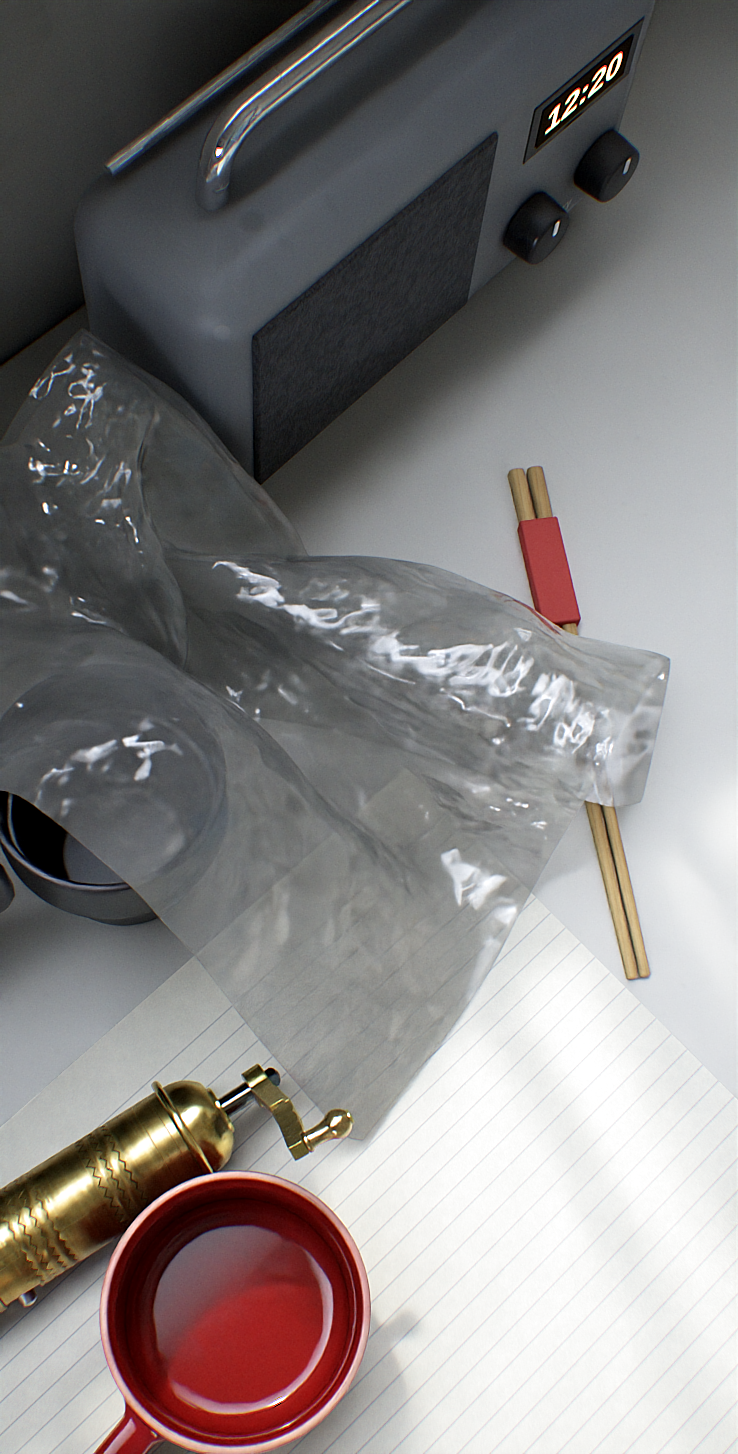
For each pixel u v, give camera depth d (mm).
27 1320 605
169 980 651
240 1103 611
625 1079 648
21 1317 606
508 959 661
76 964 652
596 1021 655
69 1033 642
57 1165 591
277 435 671
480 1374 607
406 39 622
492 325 764
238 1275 607
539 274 775
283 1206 607
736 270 782
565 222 713
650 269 779
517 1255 623
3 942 653
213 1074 640
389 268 640
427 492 732
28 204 679
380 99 612
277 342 609
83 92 652
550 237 711
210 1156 596
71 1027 643
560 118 669
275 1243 612
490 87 621
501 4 630
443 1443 599
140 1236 563
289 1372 597
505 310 767
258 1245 611
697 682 708
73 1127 630
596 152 717
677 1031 655
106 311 628
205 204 589
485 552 724
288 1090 639
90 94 656
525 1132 638
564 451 743
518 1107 642
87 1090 635
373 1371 606
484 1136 637
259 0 691
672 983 662
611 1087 646
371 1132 635
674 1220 630
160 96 690
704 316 772
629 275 778
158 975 652
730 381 761
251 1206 613
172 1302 603
